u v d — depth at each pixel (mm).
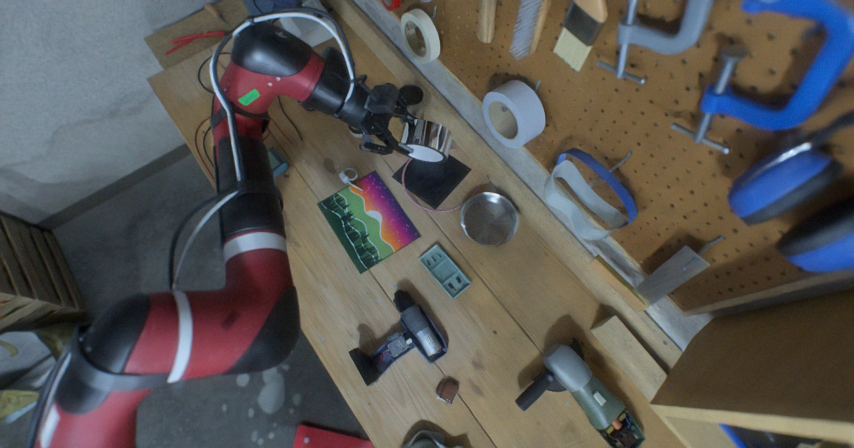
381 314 1015
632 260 805
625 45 498
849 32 330
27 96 1544
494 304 1025
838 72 351
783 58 411
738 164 512
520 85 732
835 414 351
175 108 1244
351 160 1177
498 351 983
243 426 1729
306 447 1687
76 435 423
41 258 1939
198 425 1731
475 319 1011
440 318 1012
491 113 794
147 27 1608
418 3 918
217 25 1534
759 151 482
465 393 948
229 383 1792
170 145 2097
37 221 1970
